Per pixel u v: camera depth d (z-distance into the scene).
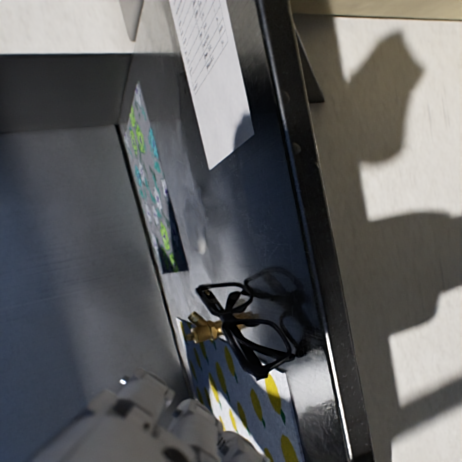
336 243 0.761
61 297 0.839
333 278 0.296
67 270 0.840
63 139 0.819
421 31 0.812
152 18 0.452
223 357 0.572
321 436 0.351
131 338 0.906
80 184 0.839
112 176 0.864
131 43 0.582
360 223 0.782
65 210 0.830
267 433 0.482
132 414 0.091
